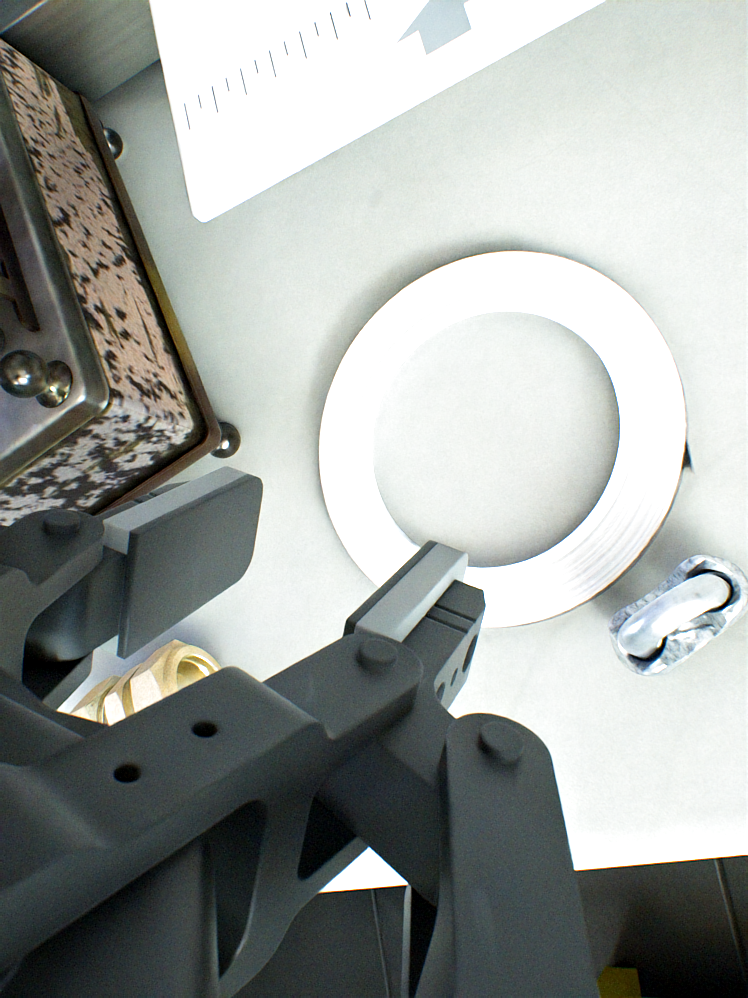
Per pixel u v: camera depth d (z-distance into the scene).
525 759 0.096
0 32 0.293
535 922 0.075
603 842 0.220
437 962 0.077
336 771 0.107
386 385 0.268
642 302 0.238
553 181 0.256
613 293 0.236
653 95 0.246
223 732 0.083
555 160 0.257
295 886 0.098
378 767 0.102
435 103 0.279
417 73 0.214
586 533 0.228
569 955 0.073
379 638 0.113
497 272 0.253
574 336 0.245
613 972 0.991
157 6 0.260
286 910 0.098
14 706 0.090
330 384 0.279
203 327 0.307
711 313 0.229
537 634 0.235
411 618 0.124
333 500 0.265
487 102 0.270
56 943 0.066
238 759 0.080
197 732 0.084
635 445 0.227
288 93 0.231
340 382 0.271
